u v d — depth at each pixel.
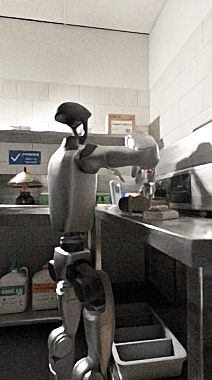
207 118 1.377
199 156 0.669
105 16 2.108
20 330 1.613
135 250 2.296
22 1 1.947
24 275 1.606
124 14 2.086
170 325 1.372
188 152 0.729
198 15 1.467
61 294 0.917
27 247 2.126
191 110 1.552
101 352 0.732
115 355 0.969
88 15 2.095
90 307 0.750
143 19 2.145
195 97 1.504
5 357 1.338
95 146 0.722
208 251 0.304
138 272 2.299
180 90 1.701
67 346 0.905
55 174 0.797
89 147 0.719
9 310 1.520
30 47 2.150
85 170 0.733
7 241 2.097
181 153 0.774
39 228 2.145
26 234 2.126
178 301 1.609
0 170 2.095
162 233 0.391
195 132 0.689
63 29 2.203
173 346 1.071
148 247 2.236
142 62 2.331
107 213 0.916
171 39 1.844
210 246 0.305
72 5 1.987
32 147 2.146
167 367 0.960
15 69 2.126
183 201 0.760
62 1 1.949
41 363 1.287
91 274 0.731
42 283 1.570
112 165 0.671
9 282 1.523
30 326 1.664
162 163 0.927
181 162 0.774
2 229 2.092
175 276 1.620
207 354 0.336
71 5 1.987
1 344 1.458
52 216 0.843
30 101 2.145
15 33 2.130
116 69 2.285
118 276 2.265
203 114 1.417
